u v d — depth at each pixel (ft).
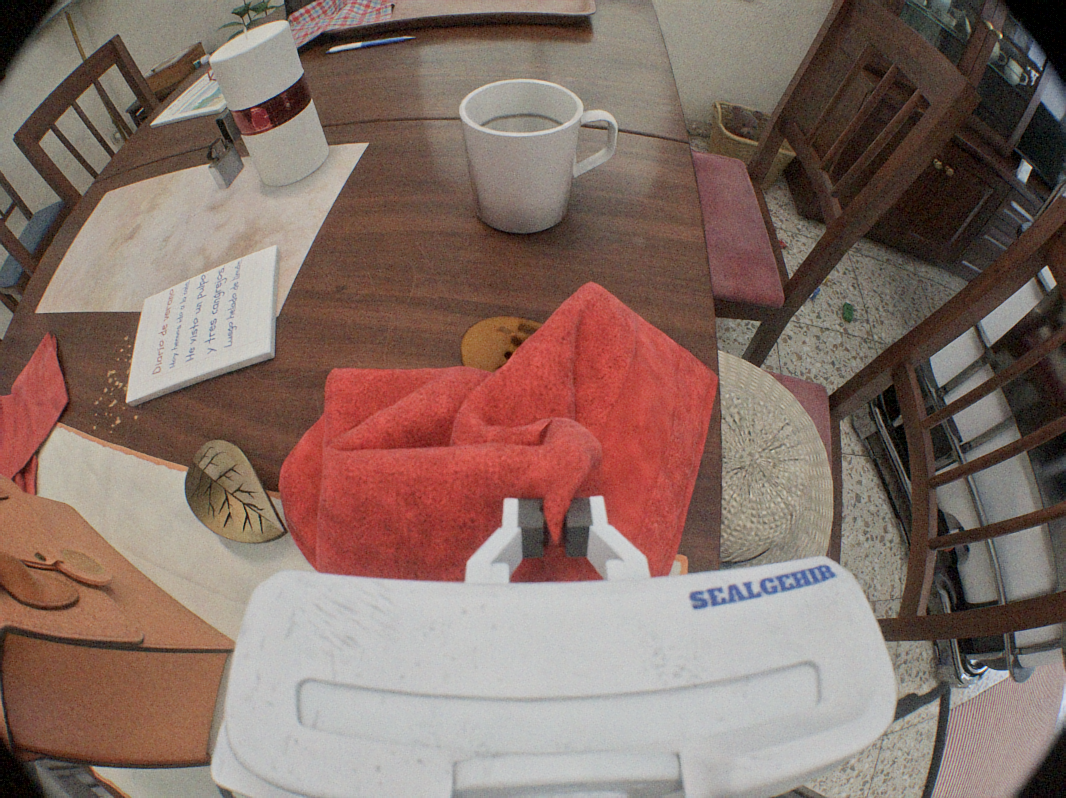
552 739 0.307
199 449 0.813
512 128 1.043
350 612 0.400
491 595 0.423
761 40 3.650
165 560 0.768
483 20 1.699
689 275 1.061
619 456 0.752
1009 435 1.877
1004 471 1.950
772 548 1.625
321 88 1.500
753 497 1.381
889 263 4.443
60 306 1.084
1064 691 1.771
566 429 0.614
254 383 0.943
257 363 0.964
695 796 0.243
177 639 0.569
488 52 1.571
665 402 0.817
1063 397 1.284
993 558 1.997
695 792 0.246
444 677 0.349
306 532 0.776
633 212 1.144
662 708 0.323
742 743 0.266
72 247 1.223
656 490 0.772
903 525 3.124
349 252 1.090
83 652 0.355
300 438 0.892
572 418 0.733
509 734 0.311
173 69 3.389
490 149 0.863
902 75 2.542
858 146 3.323
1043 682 2.038
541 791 0.259
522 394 0.712
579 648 0.372
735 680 0.336
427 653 0.368
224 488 0.759
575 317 0.753
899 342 1.529
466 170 1.212
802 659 0.333
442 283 1.044
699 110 4.846
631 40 1.666
